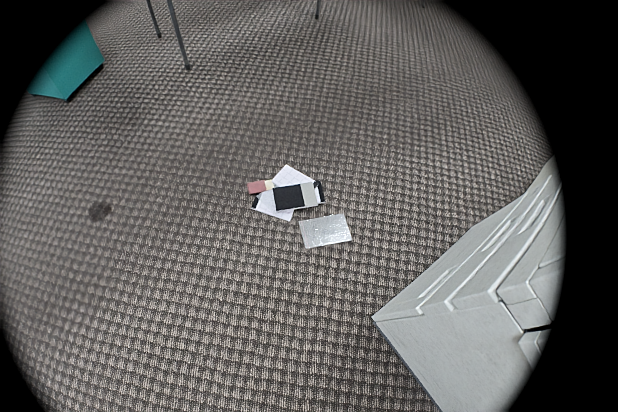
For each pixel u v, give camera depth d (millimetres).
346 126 1216
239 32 1517
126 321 873
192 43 1472
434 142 1195
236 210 1040
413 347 663
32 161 1138
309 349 851
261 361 835
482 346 412
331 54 1436
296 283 933
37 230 997
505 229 580
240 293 917
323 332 872
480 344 415
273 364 832
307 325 880
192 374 816
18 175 1108
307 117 1233
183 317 884
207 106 1256
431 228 1022
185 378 810
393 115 1254
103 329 860
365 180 1102
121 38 1528
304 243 991
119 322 871
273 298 912
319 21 1584
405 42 1525
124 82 1339
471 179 1119
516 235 451
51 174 1105
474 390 497
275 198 1022
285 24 1559
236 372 821
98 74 1378
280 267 955
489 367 418
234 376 817
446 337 502
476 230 813
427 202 1067
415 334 616
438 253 982
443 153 1171
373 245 992
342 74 1365
